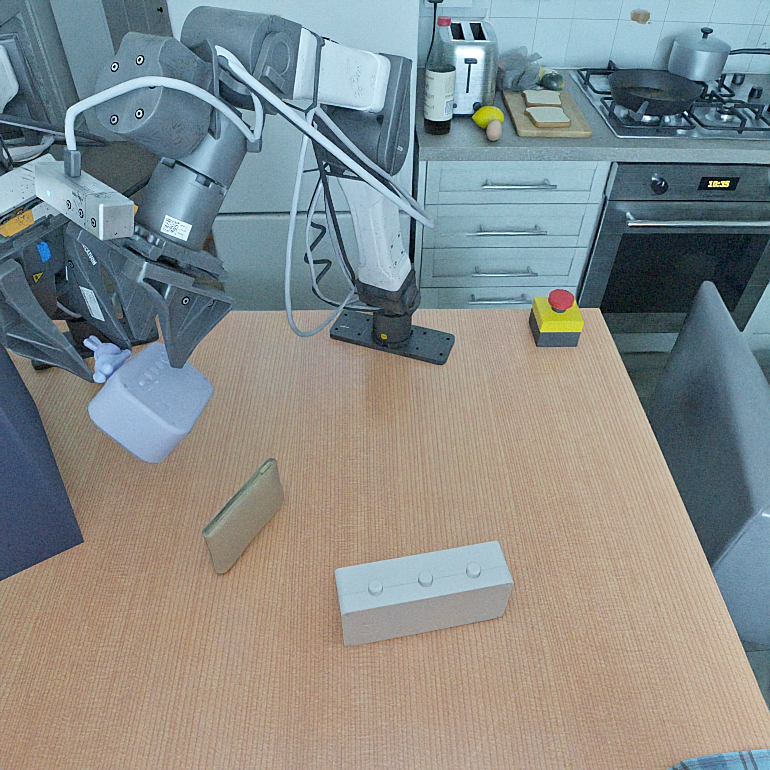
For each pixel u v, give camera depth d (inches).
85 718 24.05
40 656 25.75
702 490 48.51
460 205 67.98
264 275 71.23
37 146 30.06
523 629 26.85
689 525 30.59
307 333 29.54
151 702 24.55
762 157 63.16
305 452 33.76
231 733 23.79
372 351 39.58
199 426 35.01
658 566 28.99
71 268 21.14
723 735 23.71
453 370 38.40
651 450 33.99
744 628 48.45
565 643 26.40
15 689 24.76
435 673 25.51
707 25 75.70
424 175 65.33
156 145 16.46
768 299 78.68
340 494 31.83
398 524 30.60
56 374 37.92
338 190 64.09
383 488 32.12
